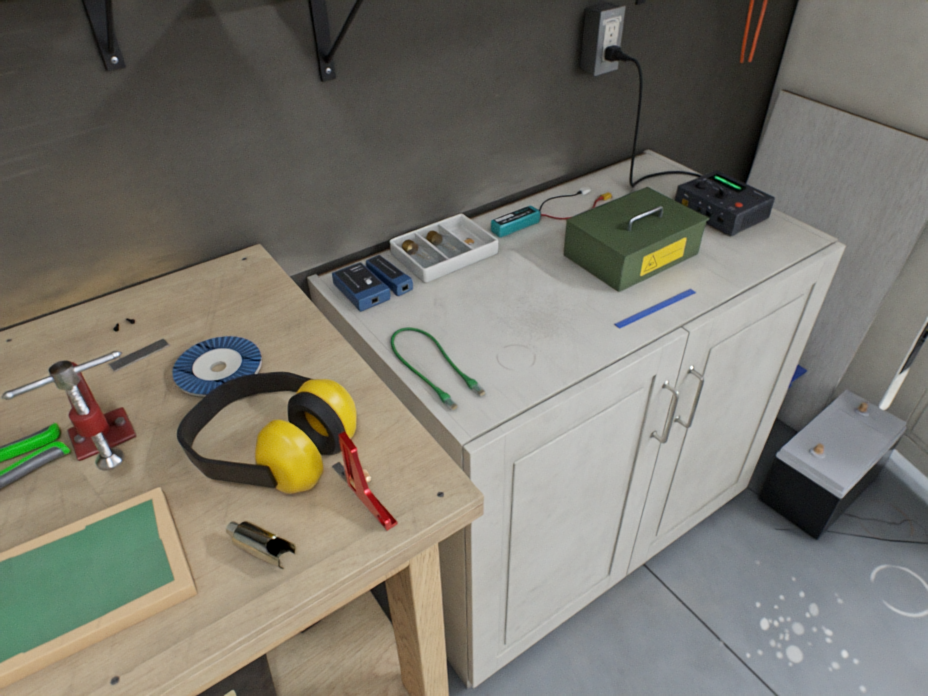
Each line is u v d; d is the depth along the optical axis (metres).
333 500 0.774
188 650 0.647
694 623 1.595
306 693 1.229
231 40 0.985
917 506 1.830
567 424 1.074
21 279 0.993
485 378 1.065
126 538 0.718
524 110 1.374
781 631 1.577
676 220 1.260
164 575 0.685
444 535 0.773
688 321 1.171
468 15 1.186
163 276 1.117
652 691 1.481
